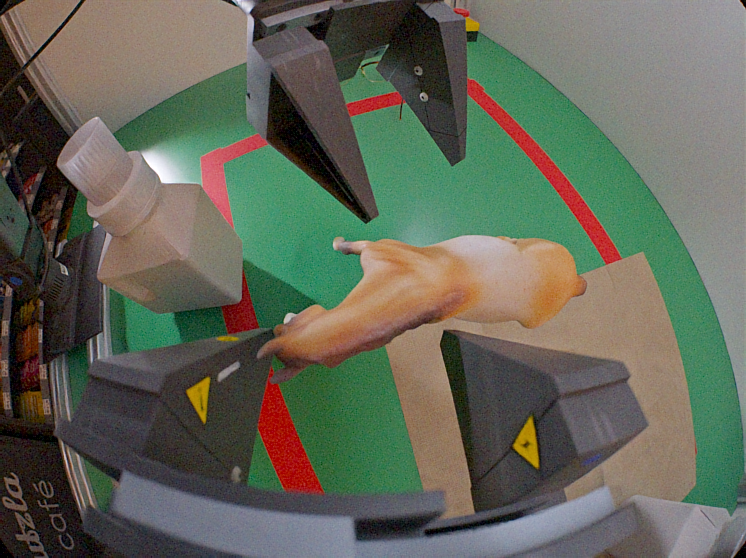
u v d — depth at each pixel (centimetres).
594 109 42.3
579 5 29.9
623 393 5.2
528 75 50.2
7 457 28.0
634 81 30.0
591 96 41.3
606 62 33.3
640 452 22.3
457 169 38.7
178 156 43.3
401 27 13.8
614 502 20.3
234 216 37.1
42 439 57.6
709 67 14.0
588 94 41.7
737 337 22.5
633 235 34.1
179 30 40.1
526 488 5.7
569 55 40.2
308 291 32.6
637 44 24.7
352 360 29.6
